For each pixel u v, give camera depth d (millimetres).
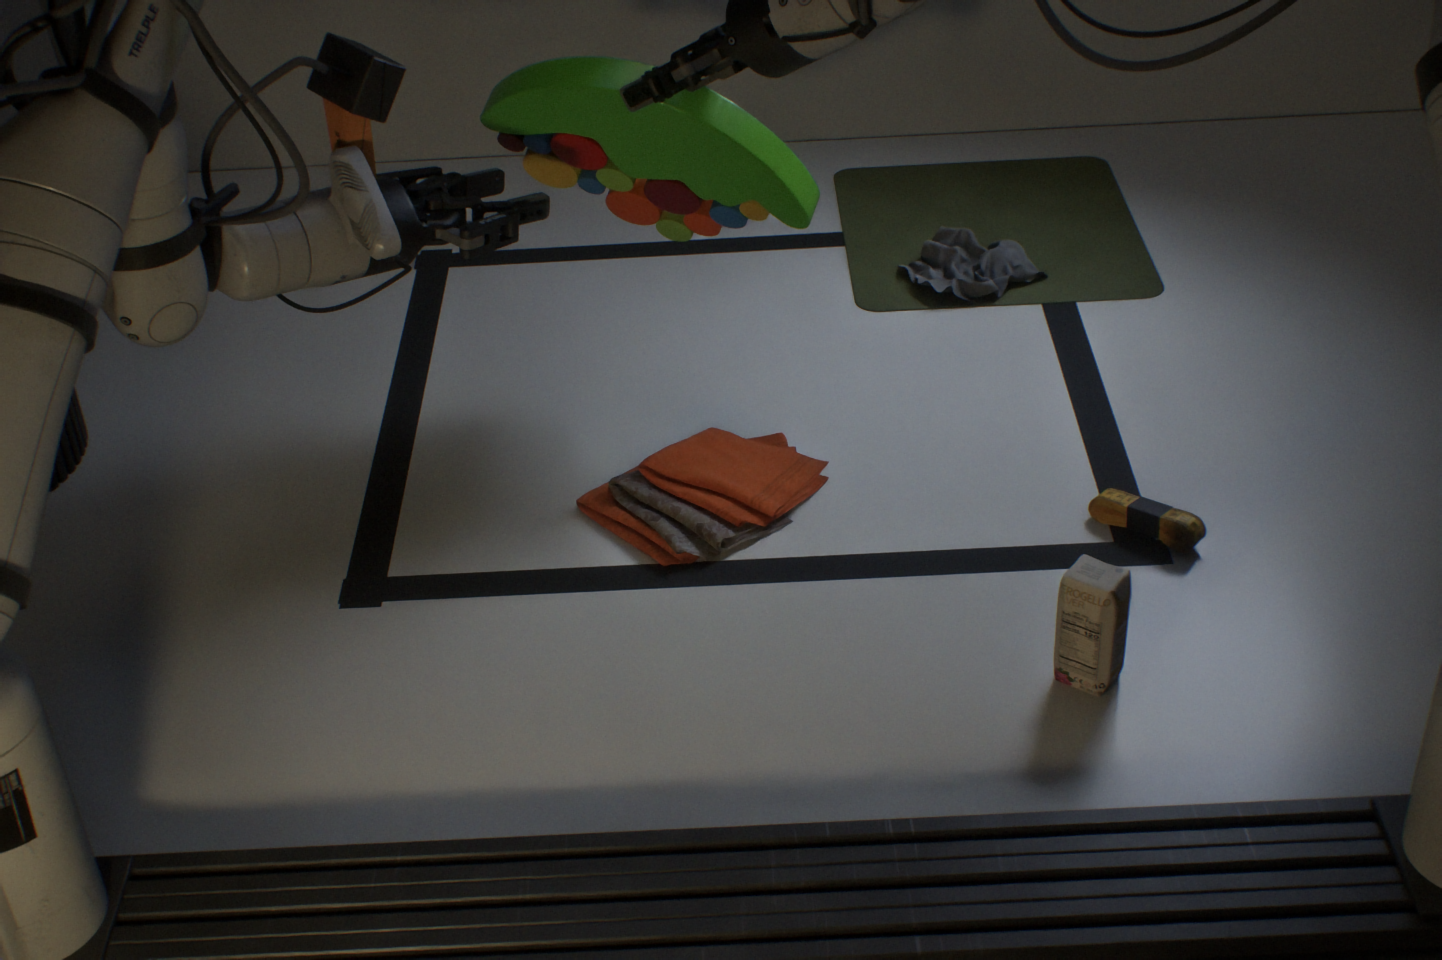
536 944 1201
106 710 1464
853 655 1477
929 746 1389
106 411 1823
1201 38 2187
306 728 1437
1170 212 2060
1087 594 1375
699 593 1550
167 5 1119
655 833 1274
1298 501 1616
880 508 1635
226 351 1907
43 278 1066
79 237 1080
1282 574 1536
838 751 1389
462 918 1220
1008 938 1185
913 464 1688
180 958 1203
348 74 1415
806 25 1409
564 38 2171
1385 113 2241
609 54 2184
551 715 1436
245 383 1854
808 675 1460
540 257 2040
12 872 1146
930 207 2092
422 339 1908
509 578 1578
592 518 1639
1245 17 2174
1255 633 1477
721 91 2213
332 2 2141
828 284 1963
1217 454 1679
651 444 1733
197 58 2176
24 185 1069
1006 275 1947
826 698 1438
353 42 1445
